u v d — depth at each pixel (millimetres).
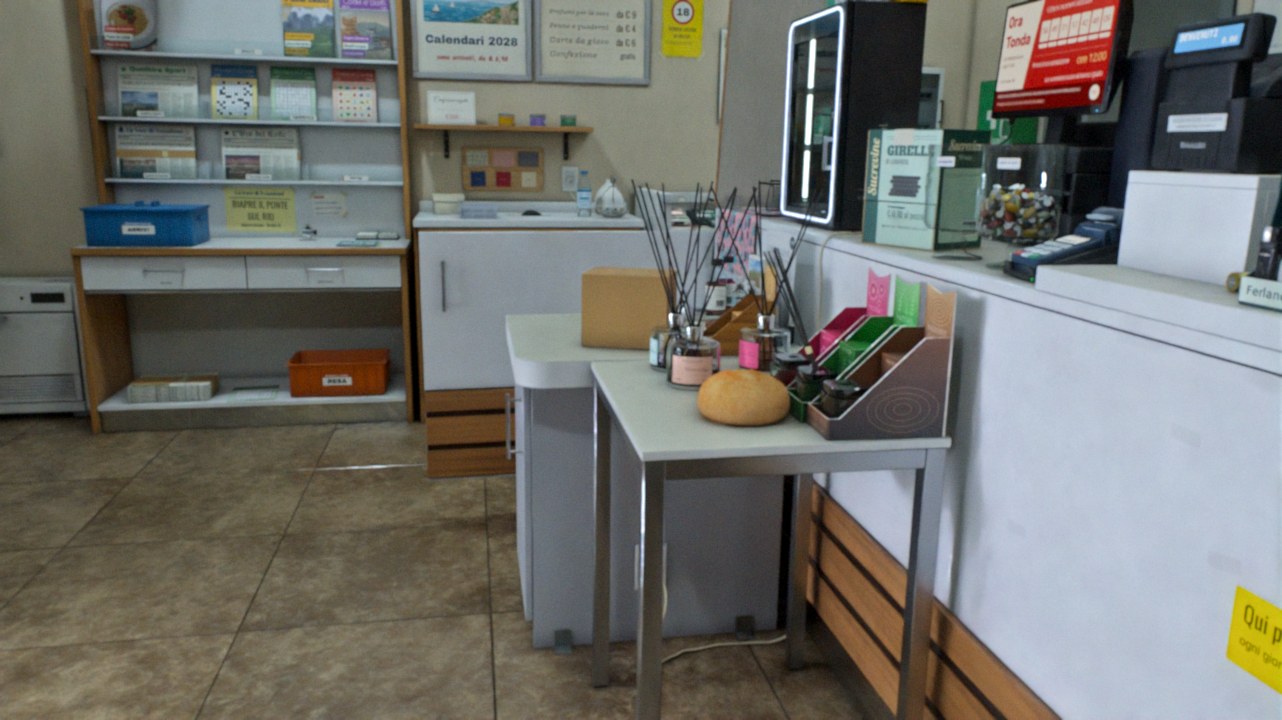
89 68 3977
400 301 4518
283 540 2937
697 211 4441
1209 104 1215
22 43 4026
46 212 4181
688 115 4597
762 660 2290
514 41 4371
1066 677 1311
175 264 3872
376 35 4215
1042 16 1991
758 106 3009
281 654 2285
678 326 1942
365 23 4204
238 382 4366
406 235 4354
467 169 4454
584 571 2307
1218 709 1045
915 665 1614
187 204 4121
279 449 3803
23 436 3923
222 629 2398
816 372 1612
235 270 3918
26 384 4123
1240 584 1010
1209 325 1044
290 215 4344
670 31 4494
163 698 2102
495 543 2936
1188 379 1074
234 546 2888
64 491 3320
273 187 4305
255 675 2194
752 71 2964
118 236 3836
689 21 4500
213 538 2947
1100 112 1800
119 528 3011
